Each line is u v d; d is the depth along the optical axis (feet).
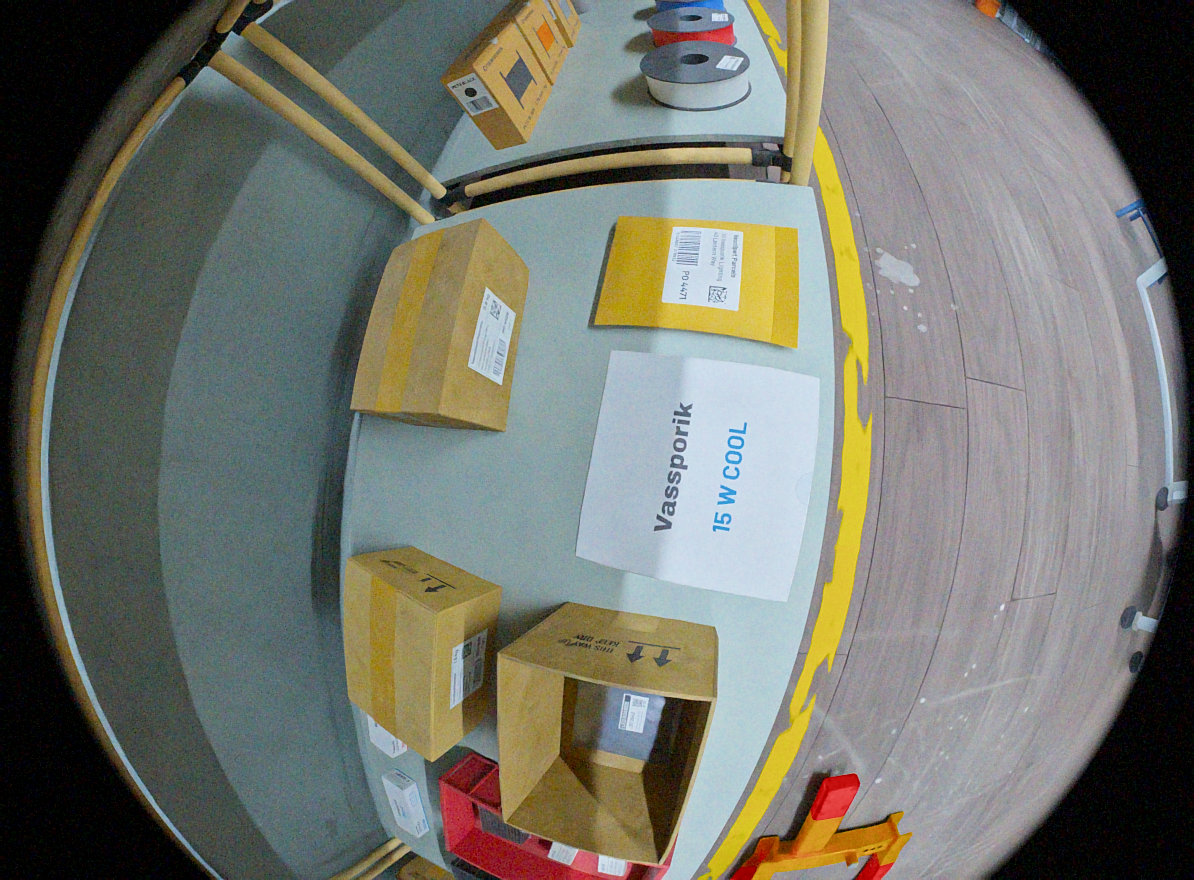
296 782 1.036
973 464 1.280
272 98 0.697
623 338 1.433
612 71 1.750
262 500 1.346
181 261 0.729
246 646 1.101
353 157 1.307
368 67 1.227
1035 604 0.914
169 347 0.776
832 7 1.776
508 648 0.896
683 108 1.508
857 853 0.752
